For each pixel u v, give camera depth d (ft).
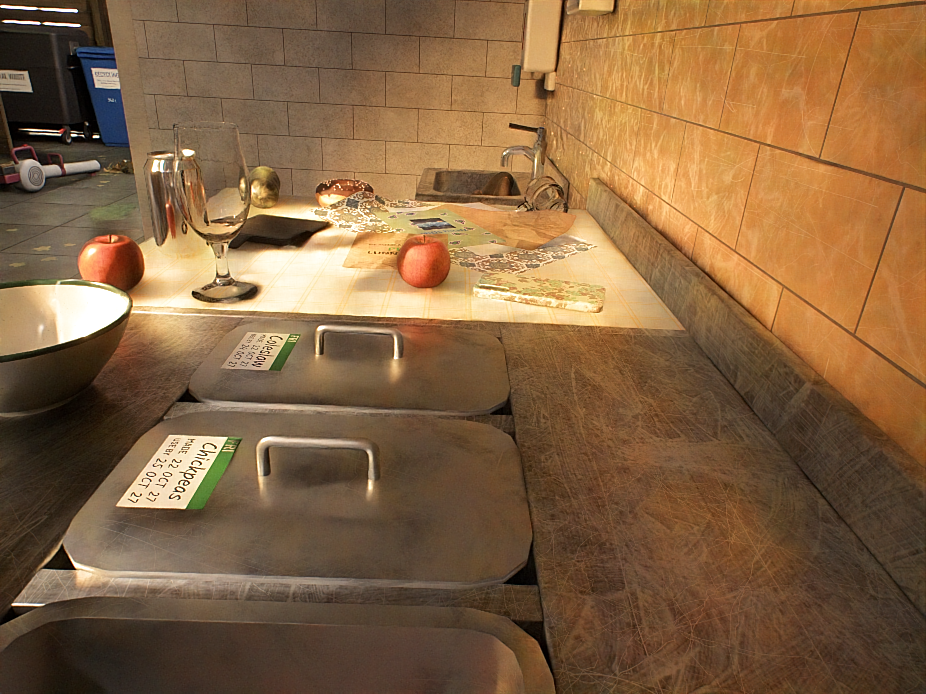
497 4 5.948
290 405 1.605
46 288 1.748
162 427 1.470
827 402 1.387
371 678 1.043
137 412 1.560
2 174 15.270
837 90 1.485
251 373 1.706
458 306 2.316
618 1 3.578
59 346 1.386
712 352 1.991
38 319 1.740
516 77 5.718
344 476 1.316
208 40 6.058
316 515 1.202
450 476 1.335
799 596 1.122
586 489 1.371
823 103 1.540
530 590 1.103
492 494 1.294
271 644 1.016
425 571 1.105
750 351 1.744
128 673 1.033
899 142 1.271
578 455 1.488
